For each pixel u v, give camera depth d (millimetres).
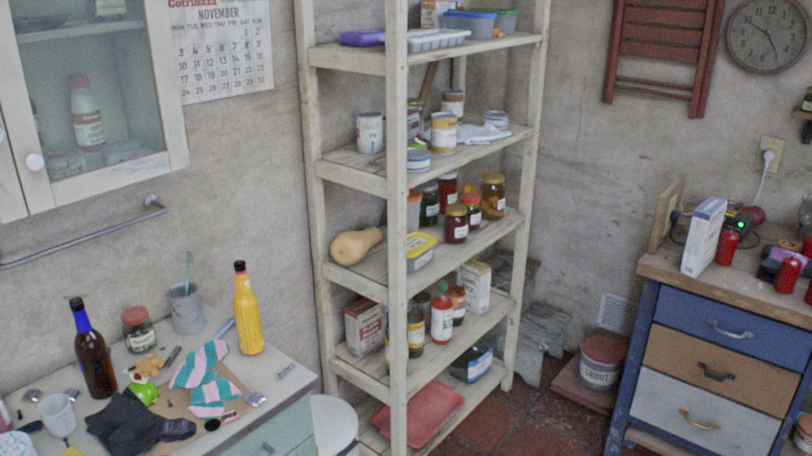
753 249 1677
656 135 2032
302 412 1181
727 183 1920
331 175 1524
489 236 1858
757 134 1803
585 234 2363
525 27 2229
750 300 1432
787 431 1501
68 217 1106
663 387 1707
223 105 1329
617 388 2304
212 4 1224
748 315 1464
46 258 1090
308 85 1461
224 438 999
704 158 1945
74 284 1151
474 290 2058
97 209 1151
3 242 1014
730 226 1725
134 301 1278
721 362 1556
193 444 983
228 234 1446
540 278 2589
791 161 1759
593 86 2128
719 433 1627
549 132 2317
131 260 1246
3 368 1068
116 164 930
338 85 1608
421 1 1789
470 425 2191
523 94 2336
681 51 1849
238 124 1378
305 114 1502
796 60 1625
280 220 1576
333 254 1660
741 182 1887
